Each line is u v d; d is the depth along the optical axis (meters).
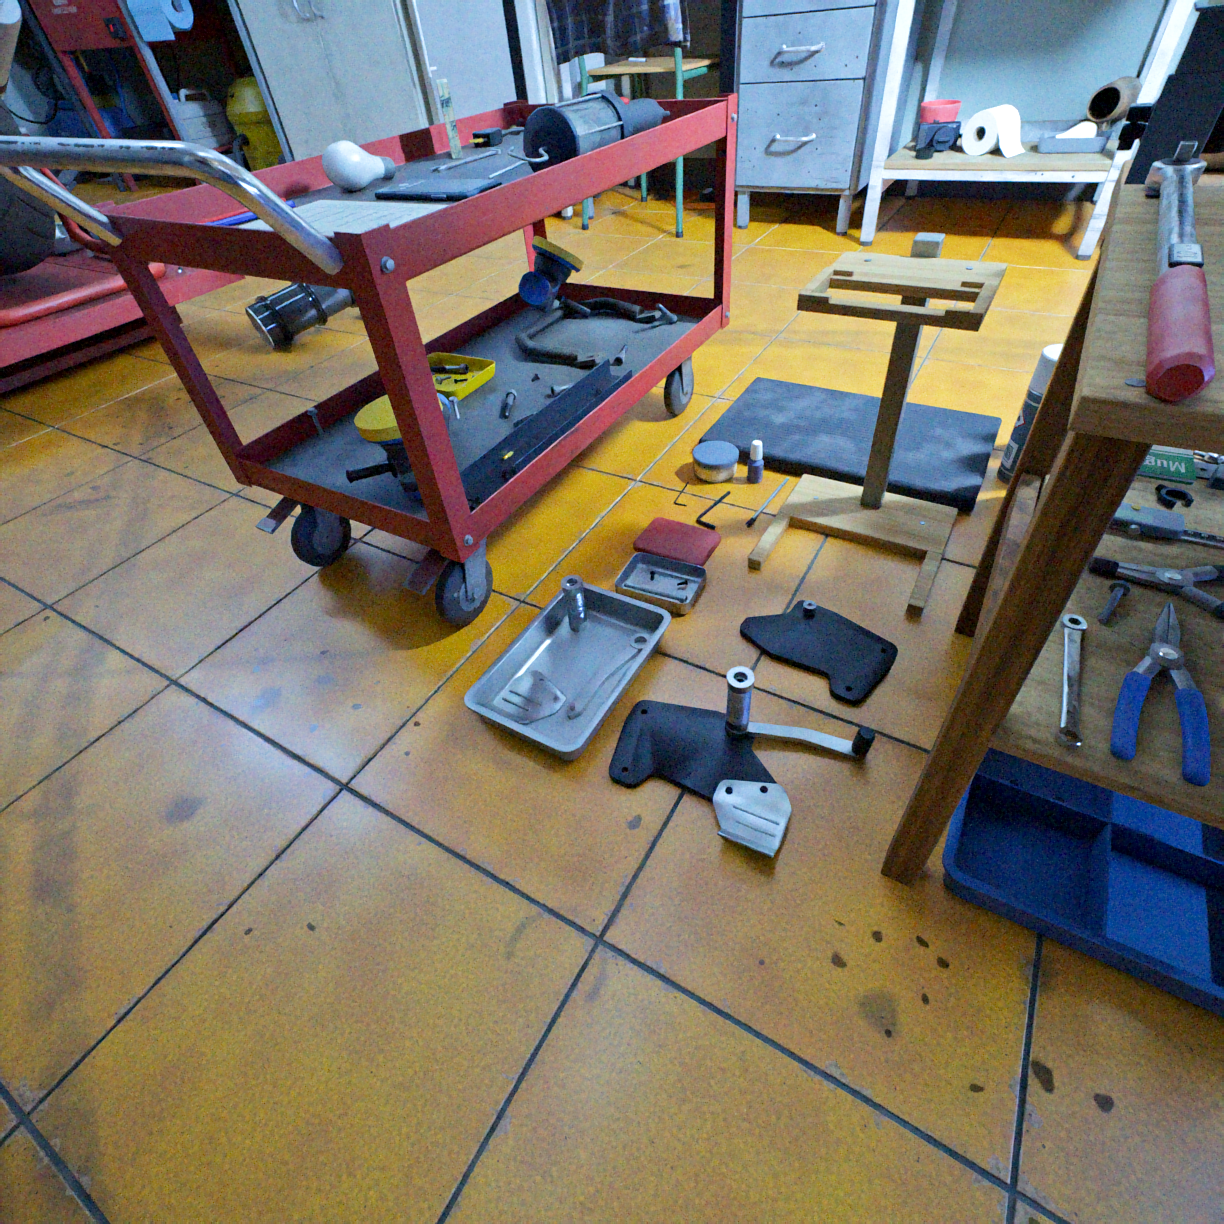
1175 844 0.606
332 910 0.627
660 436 1.237
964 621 0.805
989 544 0.725
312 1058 0.538
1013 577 0.358
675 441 1.226
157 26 2.896
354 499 0.795
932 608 0.857
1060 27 1.942
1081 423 0.290
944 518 0.963
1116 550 0.559
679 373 1.225
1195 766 0.397
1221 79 0.557
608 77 2.193
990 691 0.413
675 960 0.571
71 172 2.347
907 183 2.352
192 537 1.117
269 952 0.603
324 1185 0.479
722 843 0.646
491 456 0.869
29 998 0.592
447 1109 0.506
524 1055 0.528
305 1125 0.506
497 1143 0.488
